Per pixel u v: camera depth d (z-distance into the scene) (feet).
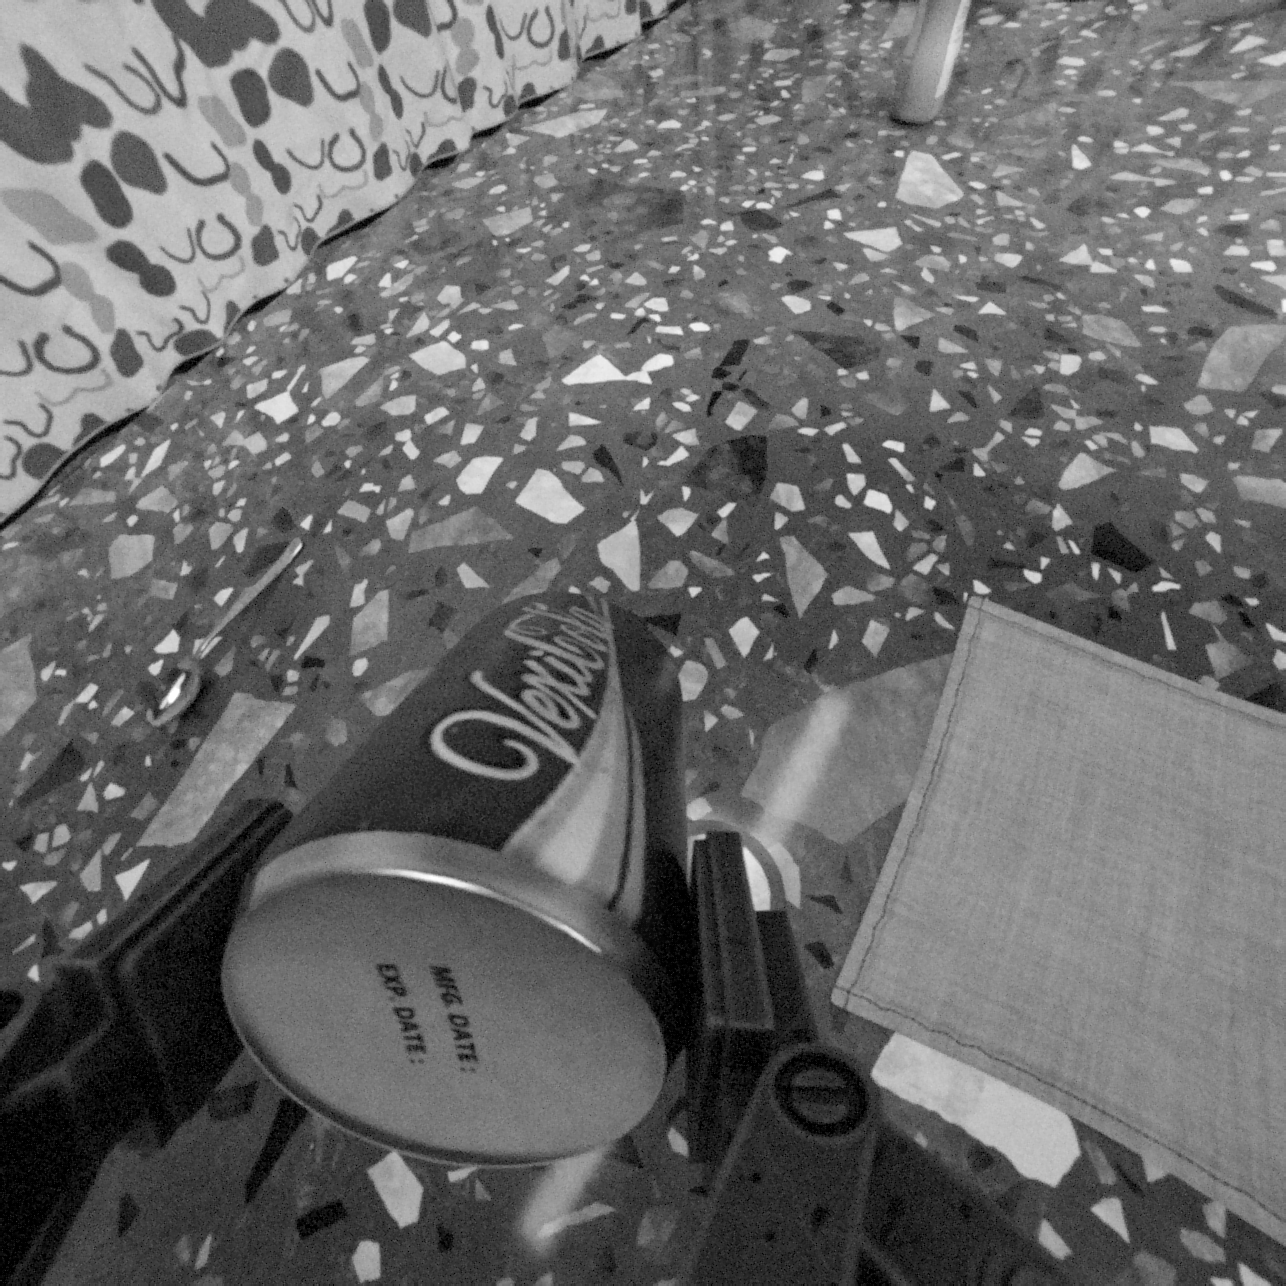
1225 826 0.781
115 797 0.981
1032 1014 0.711
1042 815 0.822
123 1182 0.727
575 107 2.062
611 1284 0.635
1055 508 1.056
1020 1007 0.716
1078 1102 0.663
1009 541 1.034
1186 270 1.333
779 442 1.180
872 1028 0.732
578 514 1.147
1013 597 0.985
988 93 1.833
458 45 1.827
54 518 1.333
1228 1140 0.637
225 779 0.978
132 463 1.390
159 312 1.447
